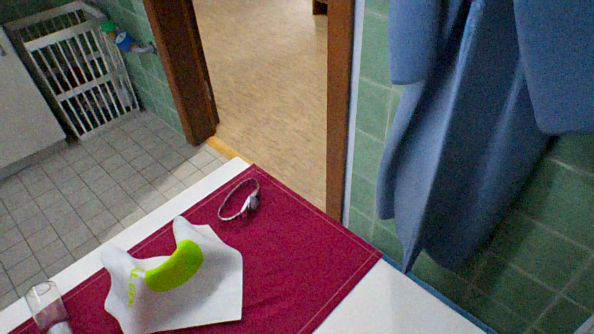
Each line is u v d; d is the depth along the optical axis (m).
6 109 1.662
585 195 0.658
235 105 2.177
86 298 0.435
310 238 0.479
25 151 1.797
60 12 1.907
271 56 2.571
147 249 0.479
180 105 1.759
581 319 0.799
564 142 0.637
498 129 0.610
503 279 0.898
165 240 0.488
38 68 1.686
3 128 1.687
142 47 1.742
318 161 1.811
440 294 1.058
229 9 3.188
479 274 0.947
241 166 0.582
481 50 0.525
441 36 0.571
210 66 2.513
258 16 3.056
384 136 0.933
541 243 0.772
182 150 1.916
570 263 0.749
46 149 1.912
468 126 0.612
